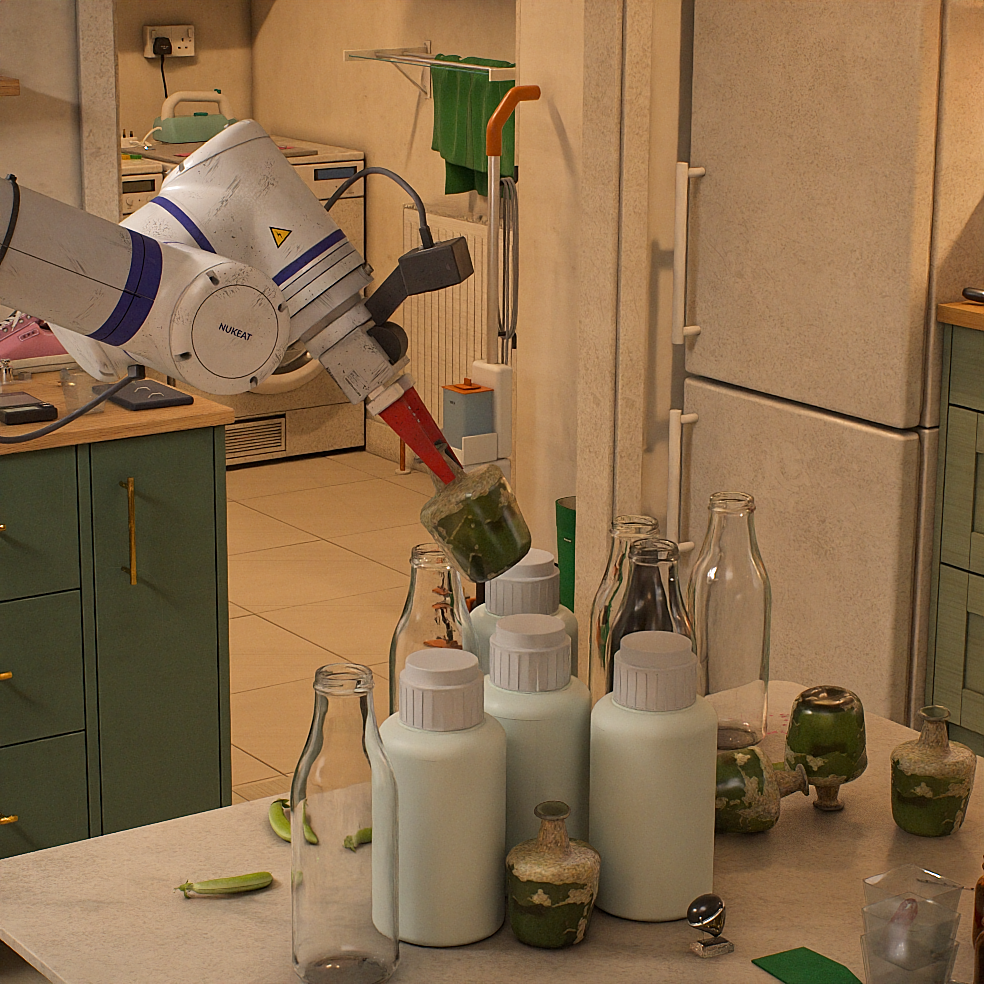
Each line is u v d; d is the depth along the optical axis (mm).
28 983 3756
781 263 4535
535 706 2150
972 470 4334
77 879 2228
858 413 4421
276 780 4583
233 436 6853
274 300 1863
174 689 3753
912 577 4448
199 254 1886
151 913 2158
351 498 6591
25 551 3563
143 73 7172
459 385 5295
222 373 1854
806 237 4471
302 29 7103
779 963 2065
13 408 3602
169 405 3705
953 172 4283
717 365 4724
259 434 6896
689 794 2122
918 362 4329
